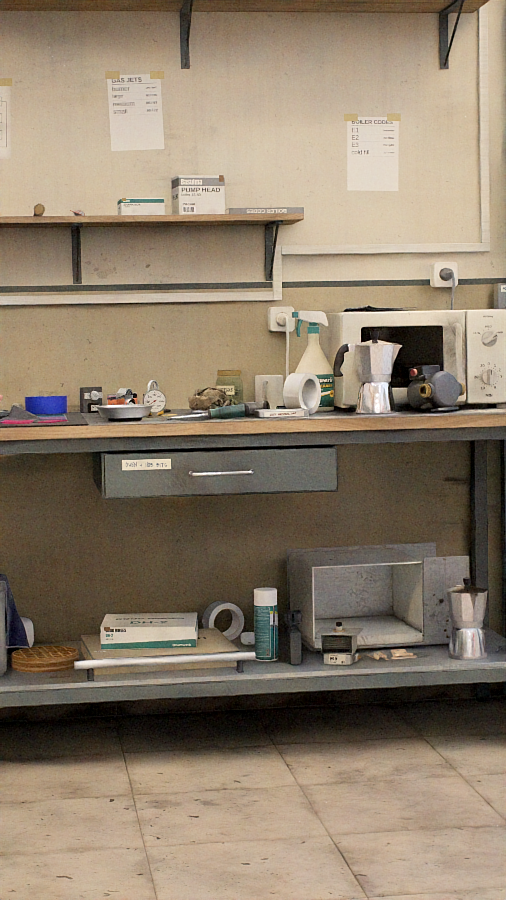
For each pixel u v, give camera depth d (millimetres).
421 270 4804
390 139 4764
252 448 4642
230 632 4656
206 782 4041
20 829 3686
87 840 3595
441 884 3264
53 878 3349
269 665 4286
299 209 4557
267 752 4316
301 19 4710
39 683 4123
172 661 4175
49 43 4618
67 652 4321
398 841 3544
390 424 4141
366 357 4191
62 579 4719
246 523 4781
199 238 4710
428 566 4467
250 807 3819
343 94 4740
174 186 4581
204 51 4678
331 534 4818
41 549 4706
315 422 4114
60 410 4525
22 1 4470
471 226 4816
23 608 4710
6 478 4679
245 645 4566
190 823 3705
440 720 4627
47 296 4645
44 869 3407
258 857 3456
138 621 4381
